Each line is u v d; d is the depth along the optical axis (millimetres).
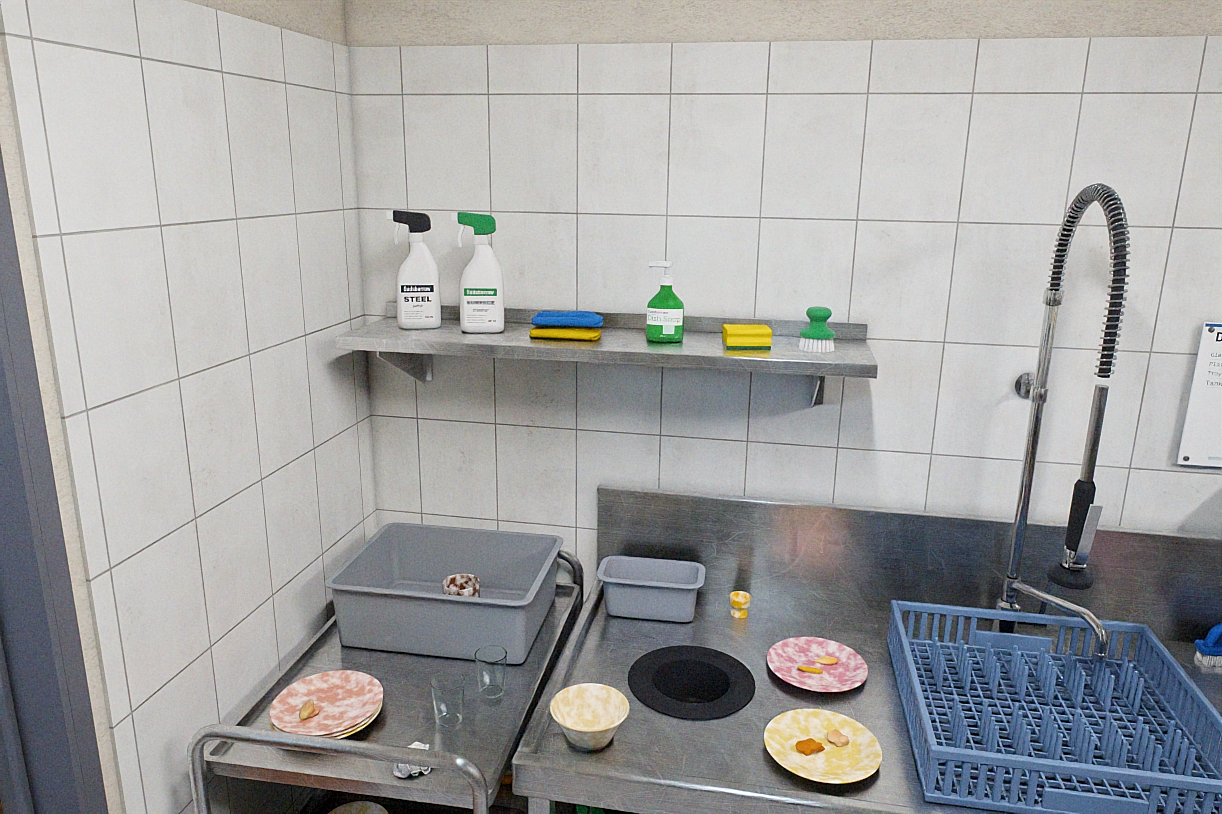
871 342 1866
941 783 1417
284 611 1806
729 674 1730
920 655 1801
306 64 1759
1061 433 1838
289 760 1484
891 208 1790
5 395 1118
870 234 1811
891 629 1822
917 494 1930
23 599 1200
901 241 1802
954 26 1691
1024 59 1676
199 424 1498
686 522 2033
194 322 1469
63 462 1223
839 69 1743
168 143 1380
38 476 1171
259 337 1657
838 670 1744
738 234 1862
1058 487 1867
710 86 1798
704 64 1789
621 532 2072
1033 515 1892
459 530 2066
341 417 1995
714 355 1678
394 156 1964
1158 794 1319
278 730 1521
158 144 1358
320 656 1798
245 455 1636
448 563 2089
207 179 1479
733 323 1898
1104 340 1394
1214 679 1742
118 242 1289
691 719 1593
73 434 1228
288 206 1727
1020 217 1747
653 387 1984
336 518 2001
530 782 1447
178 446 1448
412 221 1854
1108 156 1690
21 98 1111
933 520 1919
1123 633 1901
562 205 1919
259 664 1727
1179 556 1837
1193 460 1785
